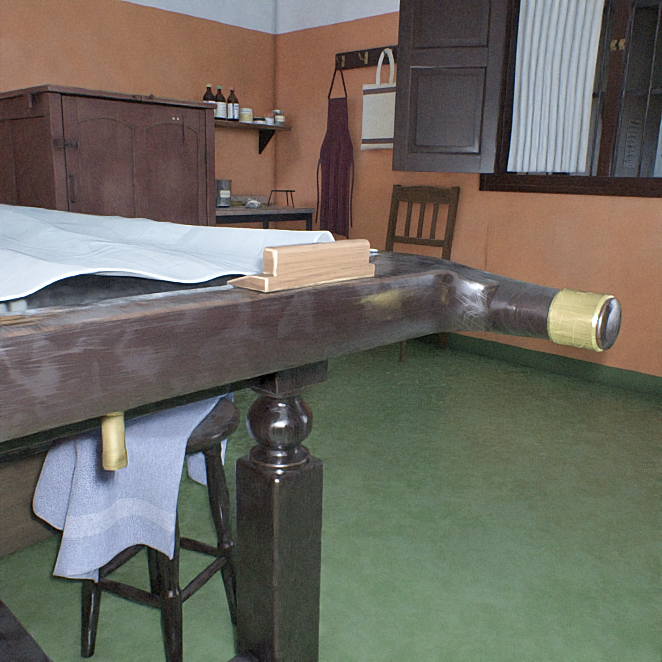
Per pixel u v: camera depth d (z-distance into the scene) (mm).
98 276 642
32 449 1608
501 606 1465
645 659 1313
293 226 4435
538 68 3146
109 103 2545
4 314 430
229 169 4212
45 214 1201
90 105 2494
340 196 4001
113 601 1447
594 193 2994
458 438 2406
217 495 1290
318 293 563
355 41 3832
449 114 3286
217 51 3992
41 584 1499
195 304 481
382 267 696
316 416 2588
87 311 445
